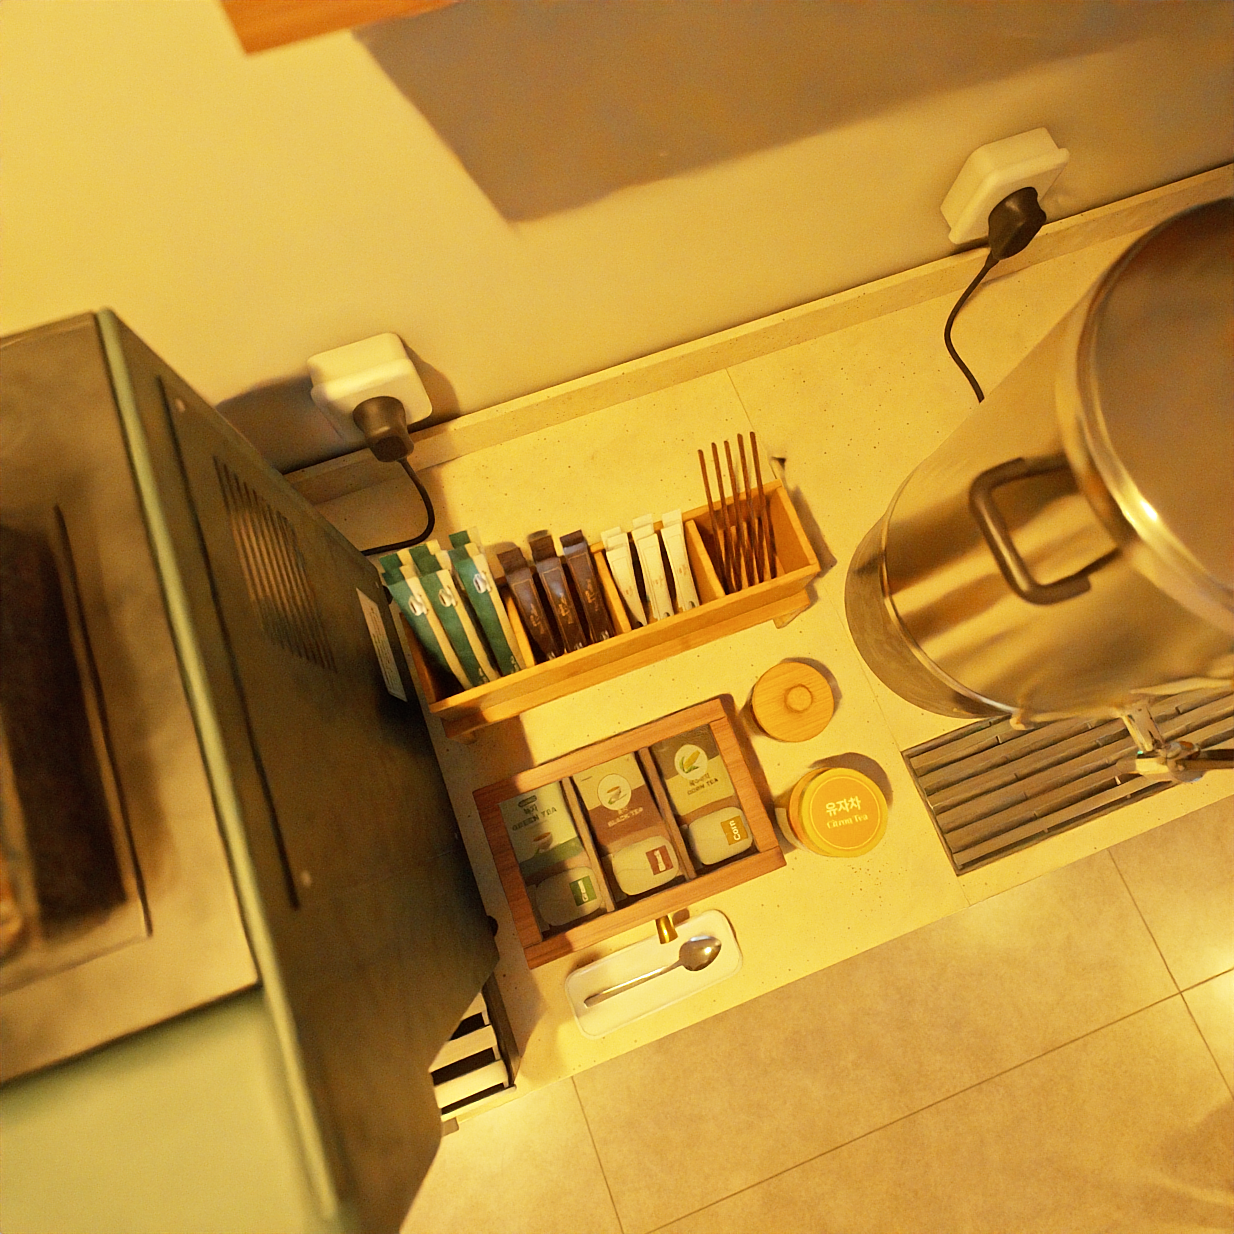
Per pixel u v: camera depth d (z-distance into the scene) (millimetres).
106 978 288
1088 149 733
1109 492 364
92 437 340
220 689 327
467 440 787
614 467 817
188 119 399
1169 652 412
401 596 550
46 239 433
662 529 614
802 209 658
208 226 463
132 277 477
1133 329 373
